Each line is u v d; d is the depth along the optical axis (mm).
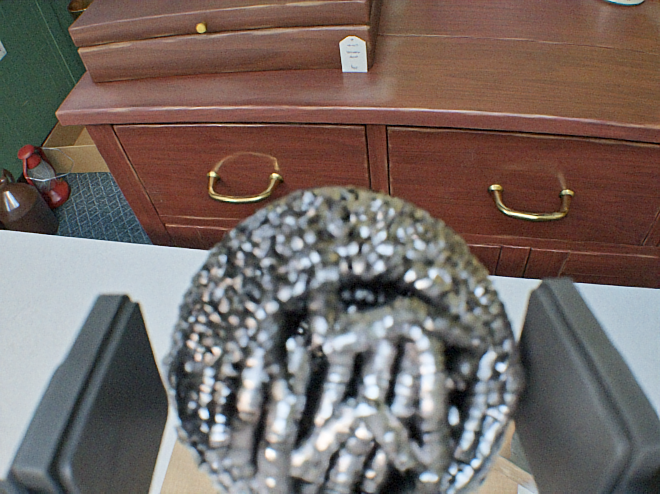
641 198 596
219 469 77
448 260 92
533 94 524
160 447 93
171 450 440
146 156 691
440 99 532
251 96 571
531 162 587
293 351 74
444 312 76
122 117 601
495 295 88
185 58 593
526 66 556
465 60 572
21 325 539
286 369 72
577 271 736
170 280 555
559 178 599
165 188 741
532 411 88
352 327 72
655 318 462
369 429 72
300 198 99
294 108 552
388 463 77
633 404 62
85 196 1833
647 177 567
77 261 587
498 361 79
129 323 83
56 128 1908
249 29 558
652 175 563
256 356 73
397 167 633
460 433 79
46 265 589
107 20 564
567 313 79
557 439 77
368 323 72
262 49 573
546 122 507
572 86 528
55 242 611
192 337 88
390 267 77
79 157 1849
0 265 599
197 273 103
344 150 626
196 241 840
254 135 629
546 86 531
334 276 77
